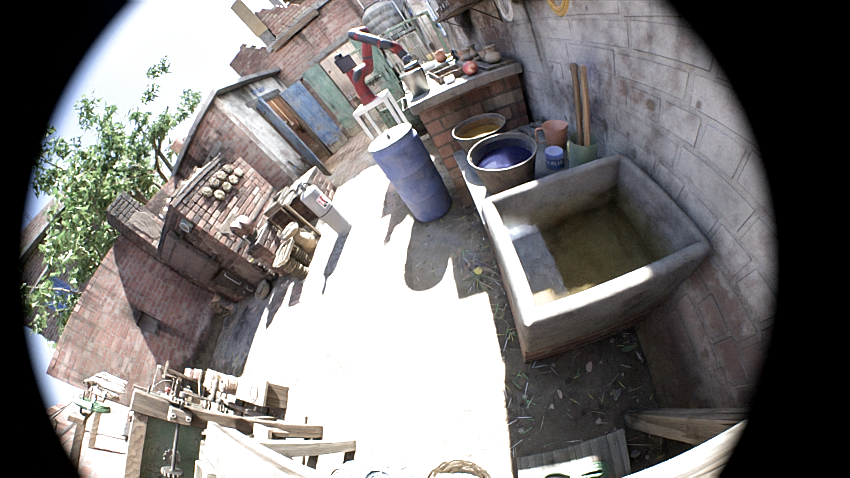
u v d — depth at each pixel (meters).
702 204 0.198
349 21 2.682
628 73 0.244
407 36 2.597
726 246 0.150
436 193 1.487
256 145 2.894
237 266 2.413
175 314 2.522
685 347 0.300
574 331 0.491
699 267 0.242
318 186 2.809
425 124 1.078
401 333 1.300
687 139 0.179
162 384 1.917
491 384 0.887
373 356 1.311
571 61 0.423
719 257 0.174
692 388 0.243
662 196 0.311
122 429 0.720
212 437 0.474
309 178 2.666
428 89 1.024
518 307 0.446
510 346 0.935
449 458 0.690
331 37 2.934
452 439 0.825
